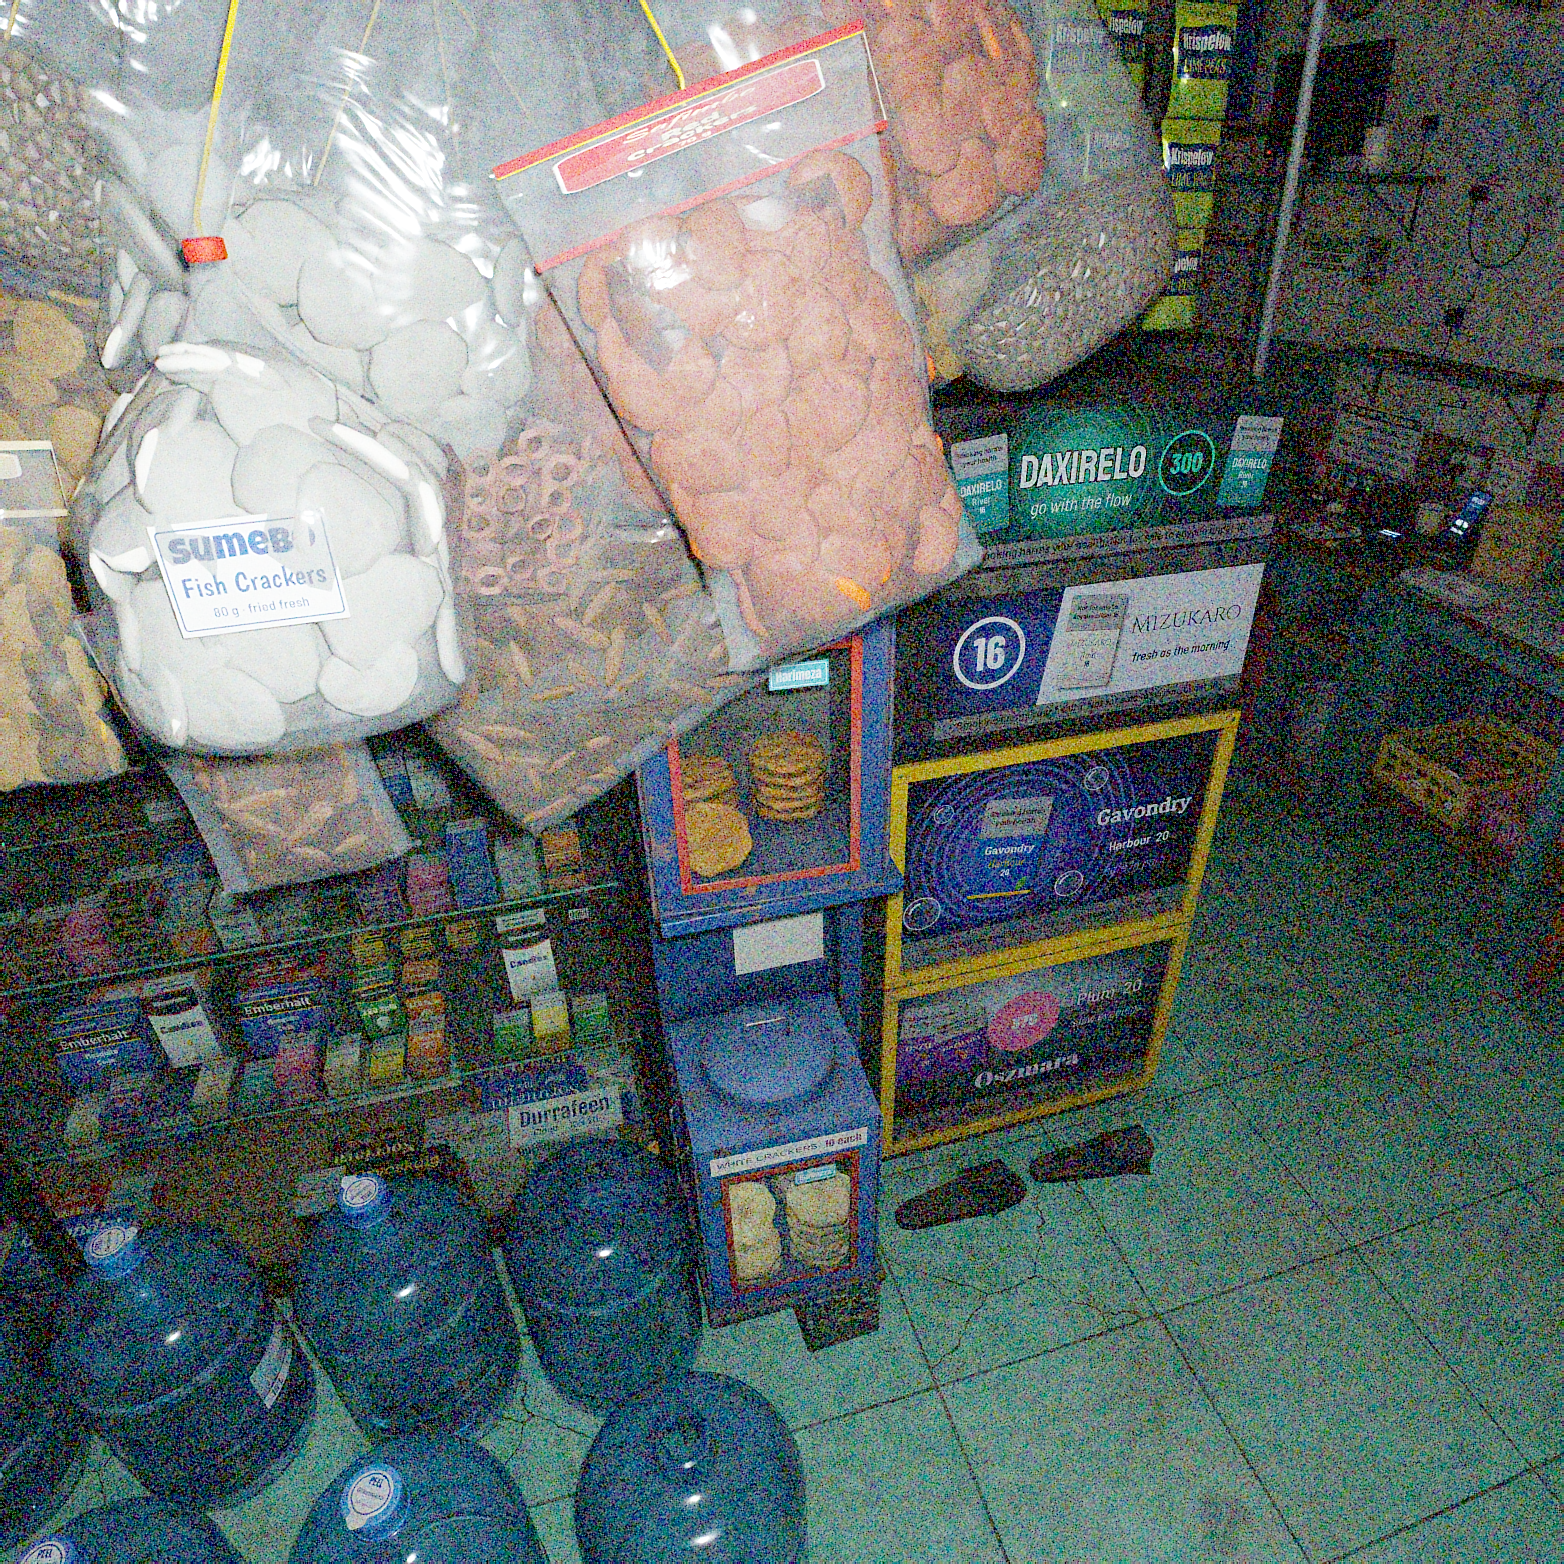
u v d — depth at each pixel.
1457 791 2.379
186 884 1.330
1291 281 3.183
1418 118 2.616
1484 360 2.577
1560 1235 1.697
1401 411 2.867
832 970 1.516
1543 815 2.128
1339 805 2.731
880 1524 1.368
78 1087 1.464
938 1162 1.902
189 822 1.513
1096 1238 1.747
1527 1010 2.175
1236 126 3.100
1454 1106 1.957
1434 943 2.383
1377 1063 2.066
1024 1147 1.923
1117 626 1.388
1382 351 2.803
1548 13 2.215
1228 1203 1.795
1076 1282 1.677
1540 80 2.048
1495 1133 1.895
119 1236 1.243
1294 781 2.906
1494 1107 1.949
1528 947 2.355
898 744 1.389
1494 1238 1.701
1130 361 4.097
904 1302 1.660
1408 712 2.752
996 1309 1.641
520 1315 1.655
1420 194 2.656
